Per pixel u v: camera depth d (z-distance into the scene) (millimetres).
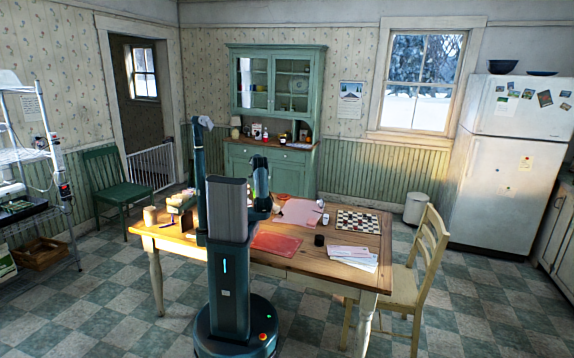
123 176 3366
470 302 2415
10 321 2084
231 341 1708
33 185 2618
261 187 1677
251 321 1856
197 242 1590
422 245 1899
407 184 3731
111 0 3086
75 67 2830
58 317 2131
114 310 2209
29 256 2317
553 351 2010
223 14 3843
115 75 4689
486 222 2899
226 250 1515
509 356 1962
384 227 2015
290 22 3607
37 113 2575
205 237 1541
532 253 2949
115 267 2671
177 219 2019
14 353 1859
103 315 2162
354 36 3427
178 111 4322
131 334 2019
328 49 3560
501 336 2111
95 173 3178
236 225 1472
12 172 2462
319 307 2307
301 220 2062
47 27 2557
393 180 3773
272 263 1615
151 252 1955
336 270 1565
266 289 2474
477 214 2904
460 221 2975
